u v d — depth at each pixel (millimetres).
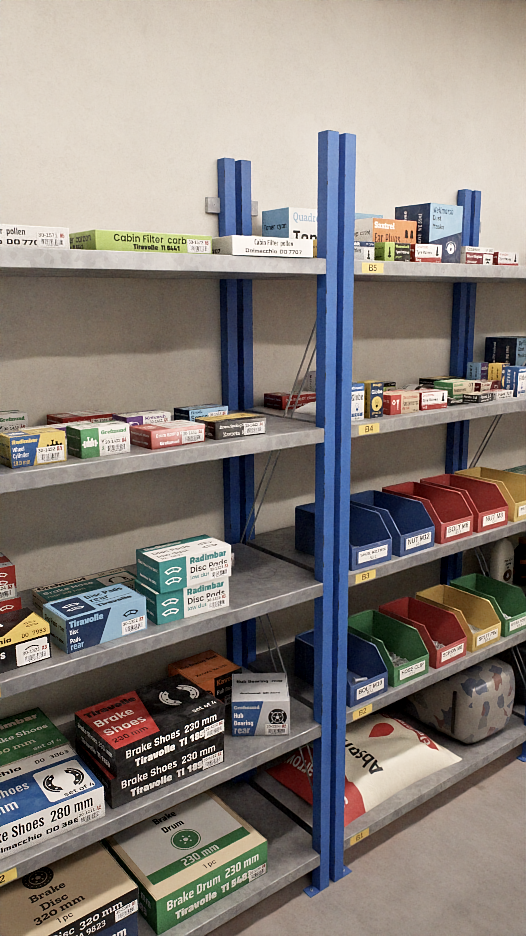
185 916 1878
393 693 2181
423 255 2020
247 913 2051
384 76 2356
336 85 2247
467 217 2646
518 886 2137
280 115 2143
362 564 2029
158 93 1906
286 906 2073
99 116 1823
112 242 1456
